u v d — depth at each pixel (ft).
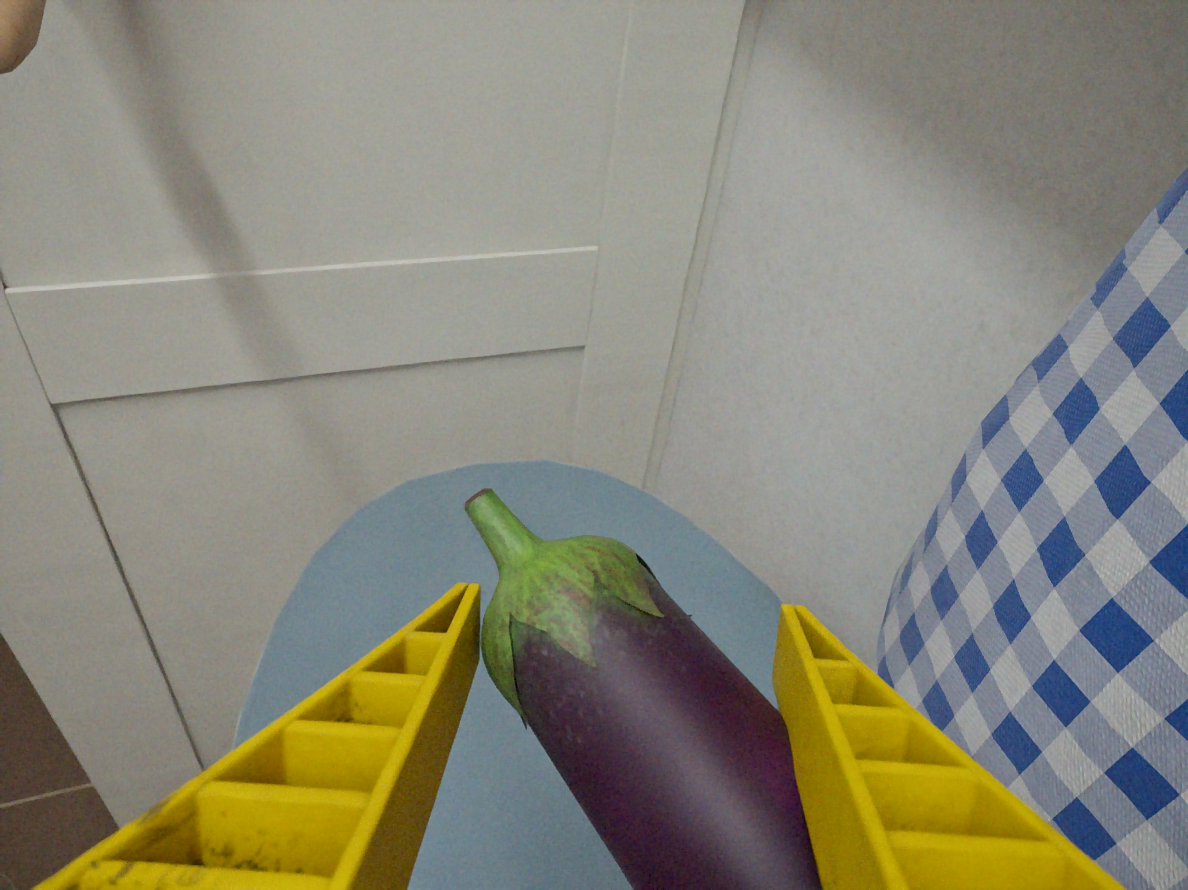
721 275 2.067
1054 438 0.728
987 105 1.232
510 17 1.591
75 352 1.730
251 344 1.849
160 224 1.635
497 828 1.387
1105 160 1.068
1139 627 0.617
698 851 0.401
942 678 0.839
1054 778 0.698
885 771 0.337
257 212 1.681
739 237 1.959
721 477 2.221
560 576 0.444
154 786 2.835
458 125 1.696
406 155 1.702
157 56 1.447
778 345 1.864
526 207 1.868
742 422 2.070
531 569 0.456
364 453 2.189
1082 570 0.665
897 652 0.930
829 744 0.360
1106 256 1.086
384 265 1.827
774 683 0.487
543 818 1.408
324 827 0.305
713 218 2.053
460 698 0.442
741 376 2.042
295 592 1.681
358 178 1.702
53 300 1.645
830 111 1.578
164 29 1.424
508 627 0.443
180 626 2.394
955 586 0.836
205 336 1.801
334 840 0.306
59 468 1.900
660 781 0.410
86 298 1.664
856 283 1.575
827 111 1.586
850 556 1.716
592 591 0.439
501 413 2.251
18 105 1.428
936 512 0.922
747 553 2.141
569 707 0.428
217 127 1.553
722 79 1.794
